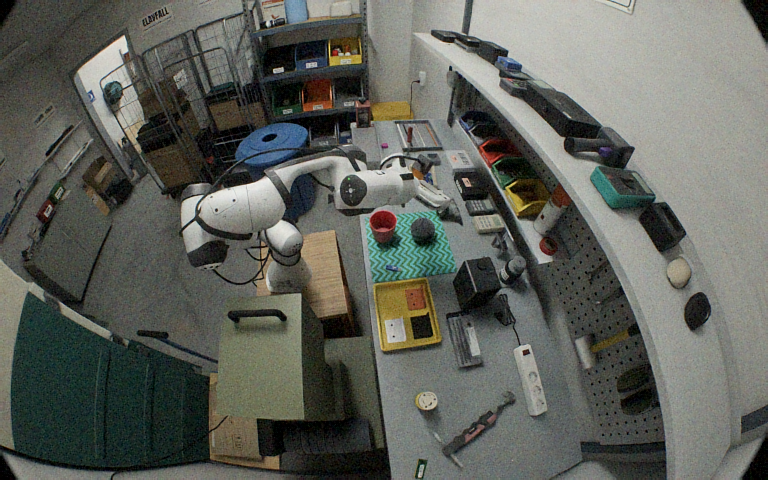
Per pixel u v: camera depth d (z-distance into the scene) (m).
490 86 0.630
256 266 1.989
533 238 0.735
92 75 1.672
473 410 0.660
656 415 0.282
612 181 0.341
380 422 0.879
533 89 0.529
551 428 0.587
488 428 0.620
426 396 0.613
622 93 0.403
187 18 1.484
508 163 0.886
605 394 0.490
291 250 0.805
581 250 0.647
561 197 0.614
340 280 1.119
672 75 0.230
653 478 0.170
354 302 1.822
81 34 0.873
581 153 0.445
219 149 2.209
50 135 1.201
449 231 1.068
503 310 0.856
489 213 1.113
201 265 0.501
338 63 1.981
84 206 1.735
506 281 0.895
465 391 0.698
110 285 1.789
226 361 0.467
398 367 0.752
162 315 1.676
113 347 0.679
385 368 0.751
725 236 0.184
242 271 1.958
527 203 0.812
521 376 0.700
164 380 0.960
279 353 0.487
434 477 0.539
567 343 0.738
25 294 0.263
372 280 0.932
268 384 0.447
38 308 0.317
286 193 0.526
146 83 1.851
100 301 1.666
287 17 1.624
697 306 0.194
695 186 0.256
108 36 1.149
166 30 1.485
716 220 0.207
